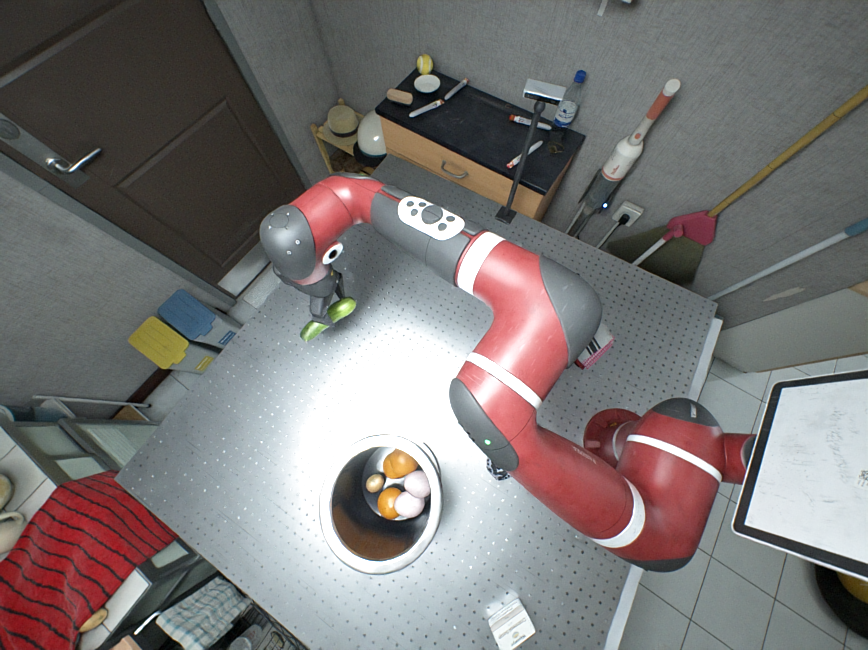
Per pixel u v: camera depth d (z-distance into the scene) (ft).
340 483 2.145
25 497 2.772
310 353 3.057
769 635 4.448
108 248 4.045
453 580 2.427
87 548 2.610
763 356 5.110
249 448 2.775
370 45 4.528
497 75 3.842
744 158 3.118
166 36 3.457
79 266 3.891
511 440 1.067
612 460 2.512
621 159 3.351
